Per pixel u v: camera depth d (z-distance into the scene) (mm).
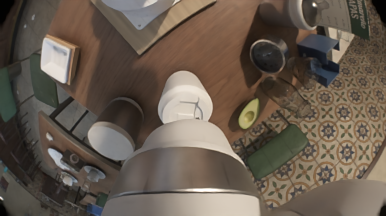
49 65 150
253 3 177
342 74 463
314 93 648
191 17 194
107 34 184
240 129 389
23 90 598
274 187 560
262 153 603
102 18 160
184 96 161
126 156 227
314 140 518
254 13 191
